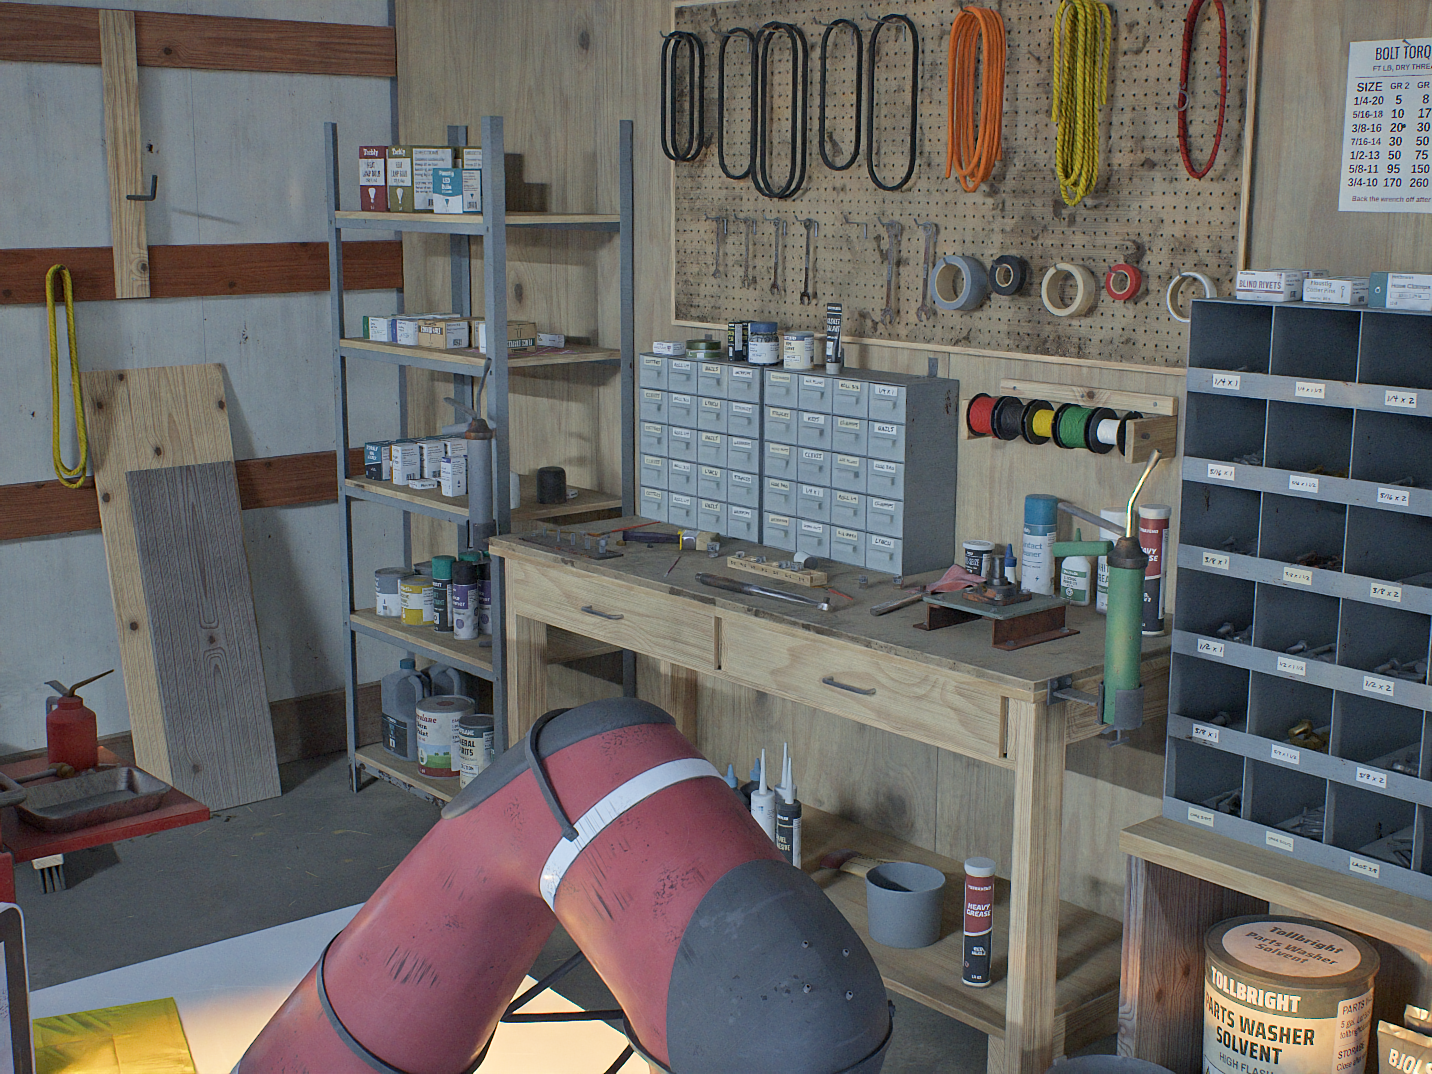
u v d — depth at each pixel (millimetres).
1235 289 3256
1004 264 3585
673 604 3716
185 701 4954
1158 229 3363
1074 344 3541
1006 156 3610
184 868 4584
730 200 4241
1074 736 3193
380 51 5255
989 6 3595
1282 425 2962
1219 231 3266
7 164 4653
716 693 4549
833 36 3925
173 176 4946
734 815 852
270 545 5306
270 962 2224
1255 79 3176
